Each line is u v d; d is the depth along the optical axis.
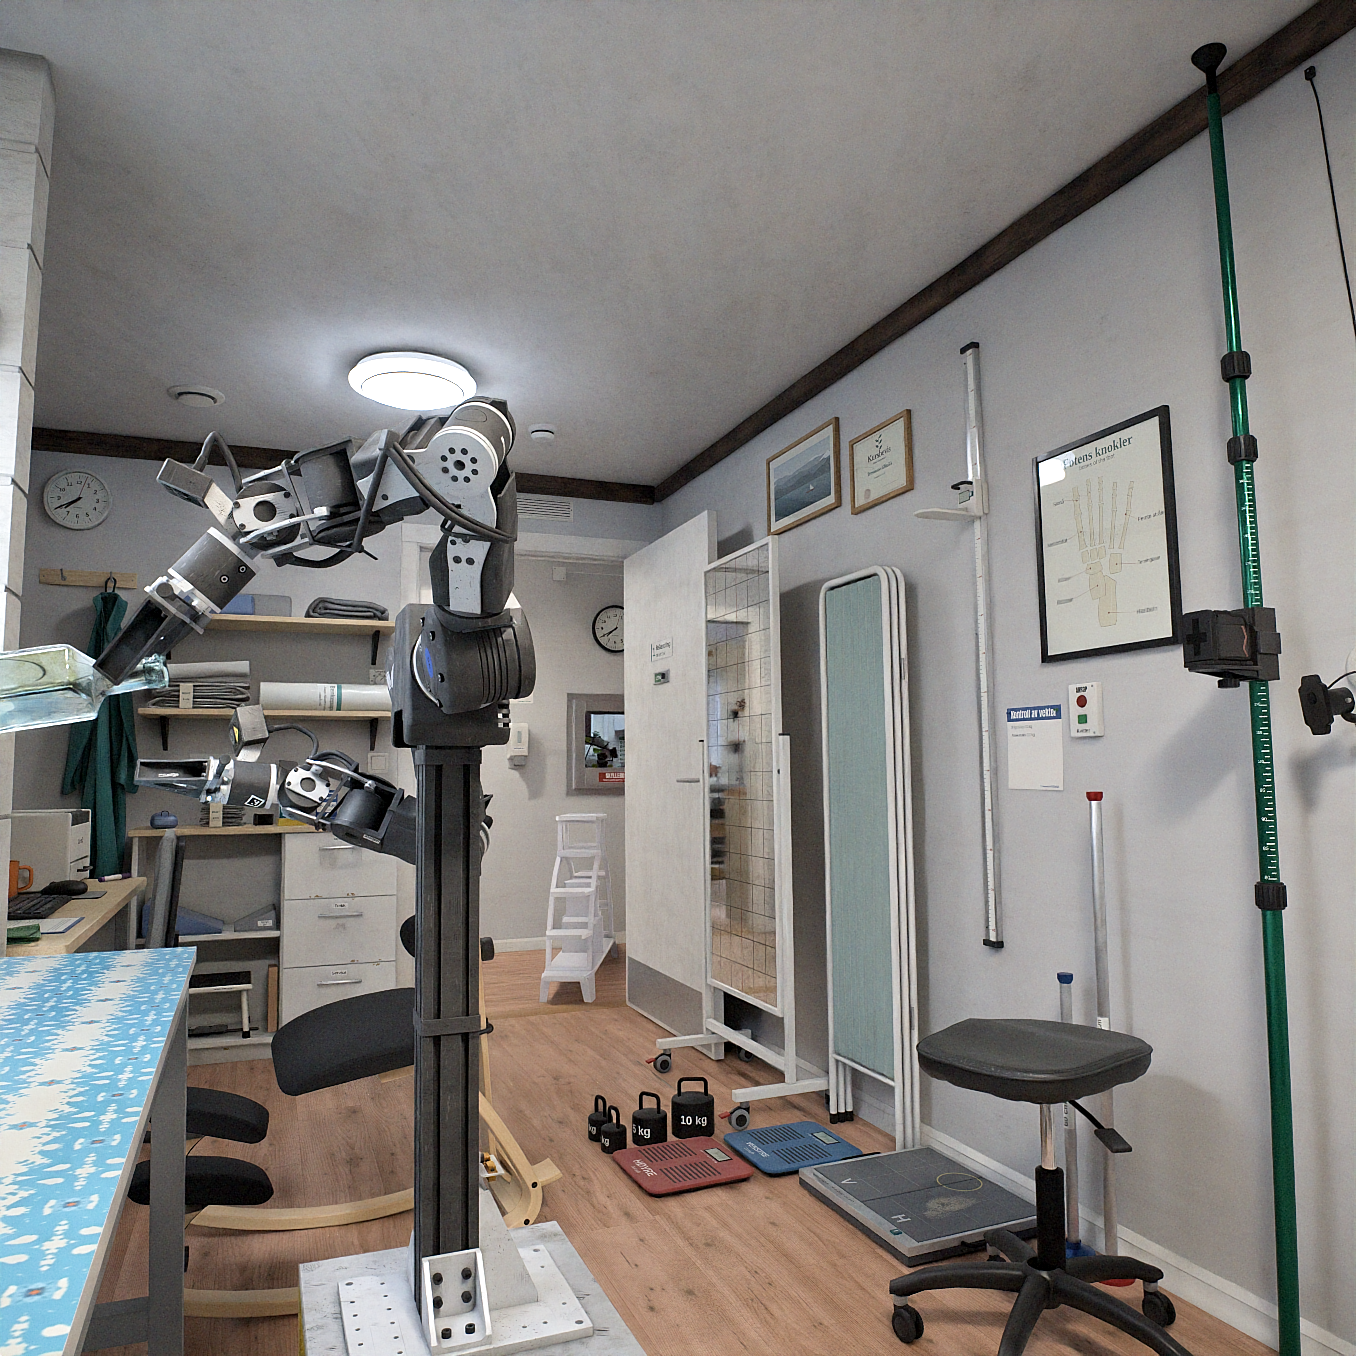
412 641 1.076
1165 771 2.084
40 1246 0.595
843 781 3.024
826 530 3.403
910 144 2.179
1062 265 2.395
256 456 4.155
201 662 4.043
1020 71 1.943
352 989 3.818
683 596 4.046
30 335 1.851
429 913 1.080
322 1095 3.308
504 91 1.993
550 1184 2.580
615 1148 2.784
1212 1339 1.812
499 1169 1.094
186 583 0.870
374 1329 1.027
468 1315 1.044
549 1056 3.762
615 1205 2.450
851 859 2.969
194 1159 1.933
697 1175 2.561
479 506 0.866
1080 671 2.315
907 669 2.835
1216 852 1.964
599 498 4.711
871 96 2.019
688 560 4.007
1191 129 2.010
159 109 2.019
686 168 2.263
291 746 4.141
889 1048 2.758
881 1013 2.804
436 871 1.095
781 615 3.689
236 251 2.591
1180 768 2.050
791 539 3.632
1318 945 1.761
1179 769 2.052
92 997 1.280
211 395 3.542
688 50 1.883
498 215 2.448
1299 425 1.821
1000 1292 2.006
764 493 3.841
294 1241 2.259
